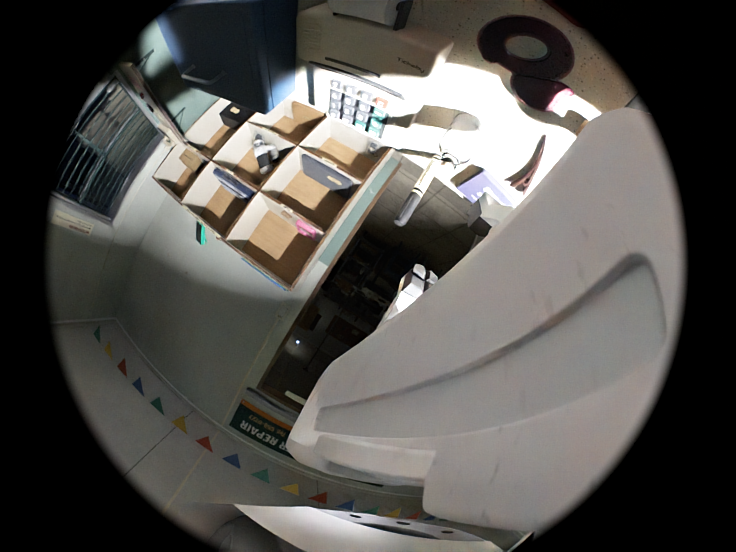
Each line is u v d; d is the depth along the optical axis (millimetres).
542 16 58
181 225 1488
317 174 1552
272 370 3502
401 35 133
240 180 1307
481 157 289
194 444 940
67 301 542
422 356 61
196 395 1340
